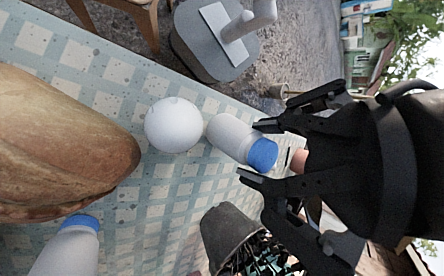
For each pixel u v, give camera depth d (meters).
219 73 0.577
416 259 0.625
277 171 0.375
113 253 0.074
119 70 0.081
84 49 0.056
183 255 0.155
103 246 0.068
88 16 0.202
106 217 0.076
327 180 0.051
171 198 0.136
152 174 0.116
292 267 0.137
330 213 2.363
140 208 0.105
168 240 0.133
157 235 0.121
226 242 0.126
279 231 0.052
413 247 0.838
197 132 0.094
